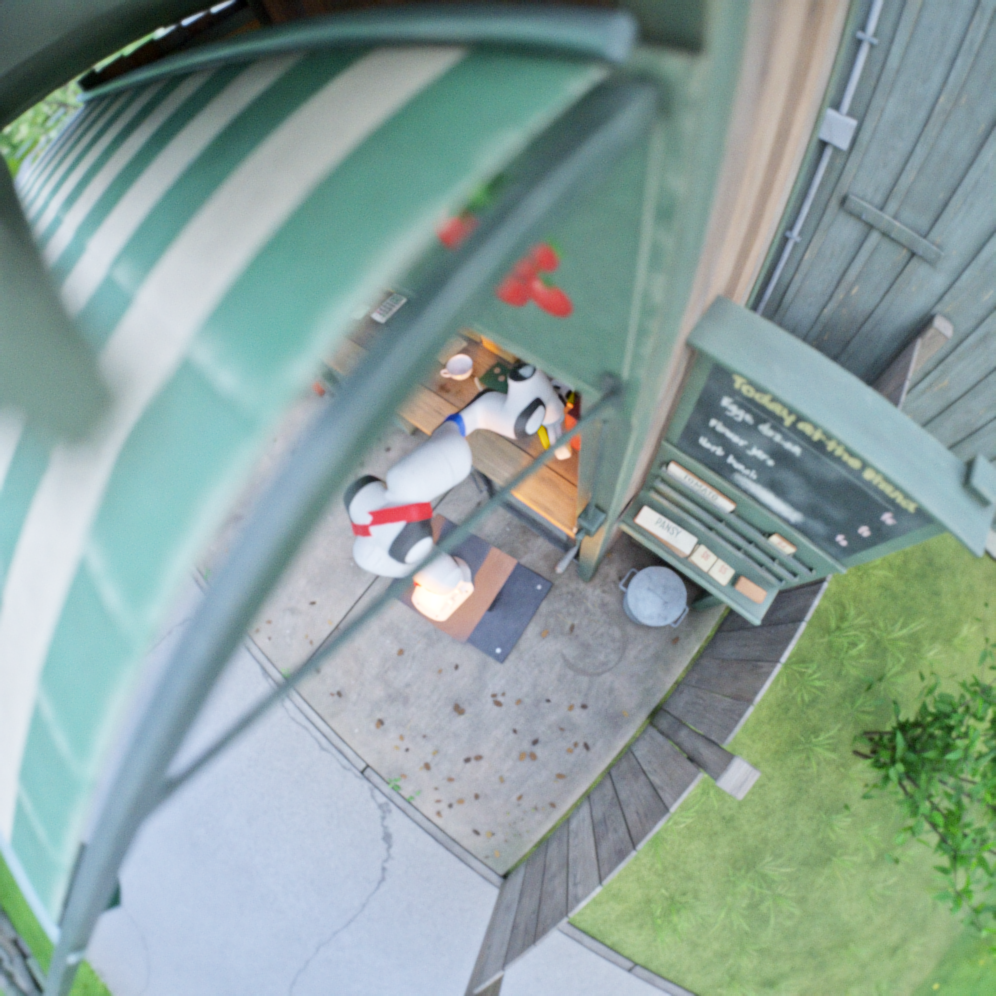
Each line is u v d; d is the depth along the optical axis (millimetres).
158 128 373
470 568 1568
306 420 2845
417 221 205
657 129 228
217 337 229
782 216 740
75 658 231
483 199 404
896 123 845
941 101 657
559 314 504
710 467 973
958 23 409
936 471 486
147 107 429
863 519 694
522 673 2173
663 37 177
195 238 264
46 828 229
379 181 220
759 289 1964
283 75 302
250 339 220
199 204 276
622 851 1110
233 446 212
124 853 218
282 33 280
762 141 356
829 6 252
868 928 1351
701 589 2125
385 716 2204
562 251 404
